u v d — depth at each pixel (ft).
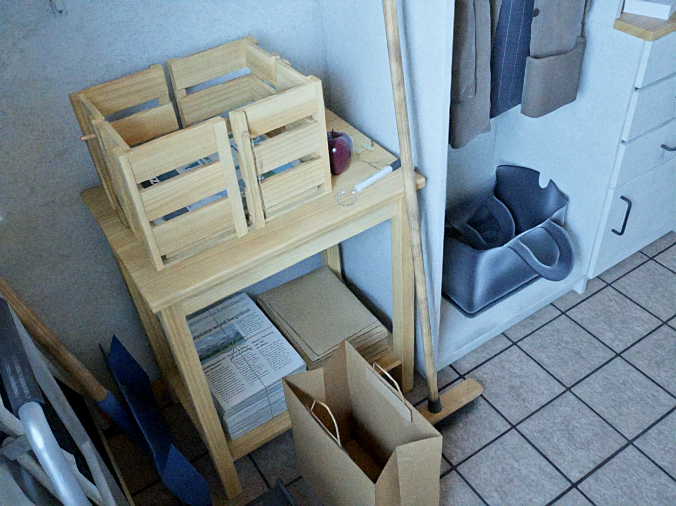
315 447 4.671
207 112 4.549
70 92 4.249
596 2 5.177
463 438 5.616
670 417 5.627
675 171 6.342
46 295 4.953
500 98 5.216
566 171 6.219
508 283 6.409
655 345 6.216
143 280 3.894
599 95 5.526
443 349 5.992
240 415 5.046
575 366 6.099
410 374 5.879
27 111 4.164
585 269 6.557
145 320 5.343
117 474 5.127
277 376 5.104
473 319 6.240
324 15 4.917
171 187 3.682
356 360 4.802
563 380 5.991
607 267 6.650
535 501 5.152
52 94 4.193
